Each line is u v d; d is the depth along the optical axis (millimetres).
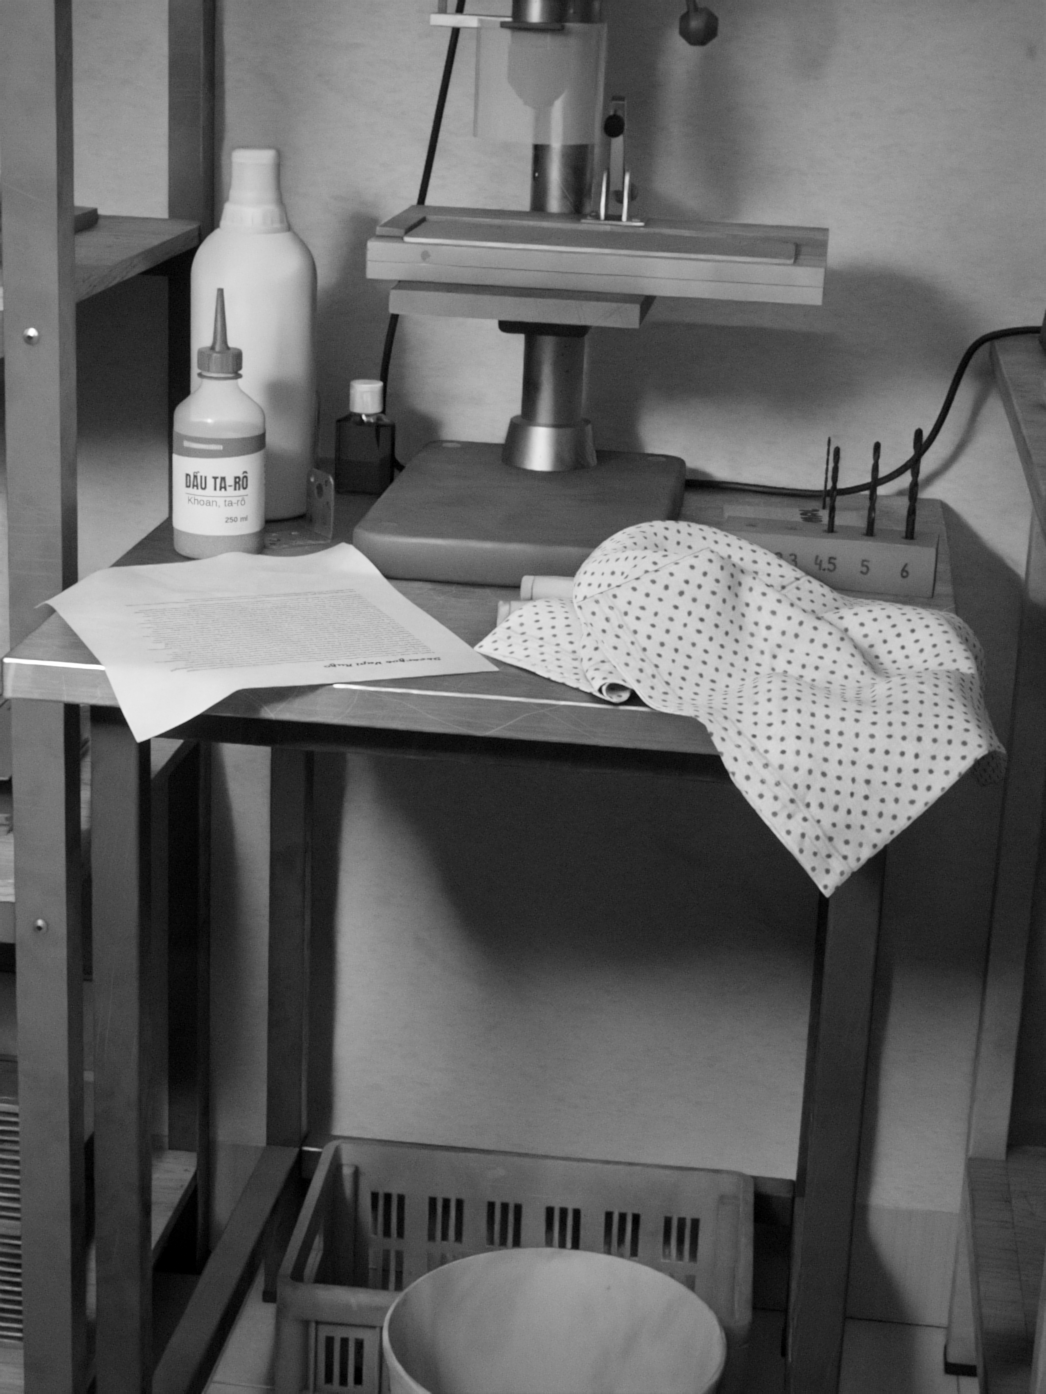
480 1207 2077
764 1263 2165
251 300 1735
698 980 2099
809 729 1382
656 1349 1764
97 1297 1604
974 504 1956
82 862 1747
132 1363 1614
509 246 1649
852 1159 1509
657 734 1406
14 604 1647
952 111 1874
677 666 1426
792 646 1464
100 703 1443
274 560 1675
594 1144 2155
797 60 1877
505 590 1632
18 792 1685
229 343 1745
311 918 2128
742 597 1465
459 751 1467
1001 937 1975
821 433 1955
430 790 2081
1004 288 1906
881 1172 2128
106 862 1515
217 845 2119
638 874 2079
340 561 1663
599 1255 1778
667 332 1948
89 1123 2018
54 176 1562
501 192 1933
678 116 1900
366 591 1611
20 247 1578
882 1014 2087
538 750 1460
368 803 2091
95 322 2003
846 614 1513
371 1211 2198
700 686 1424
